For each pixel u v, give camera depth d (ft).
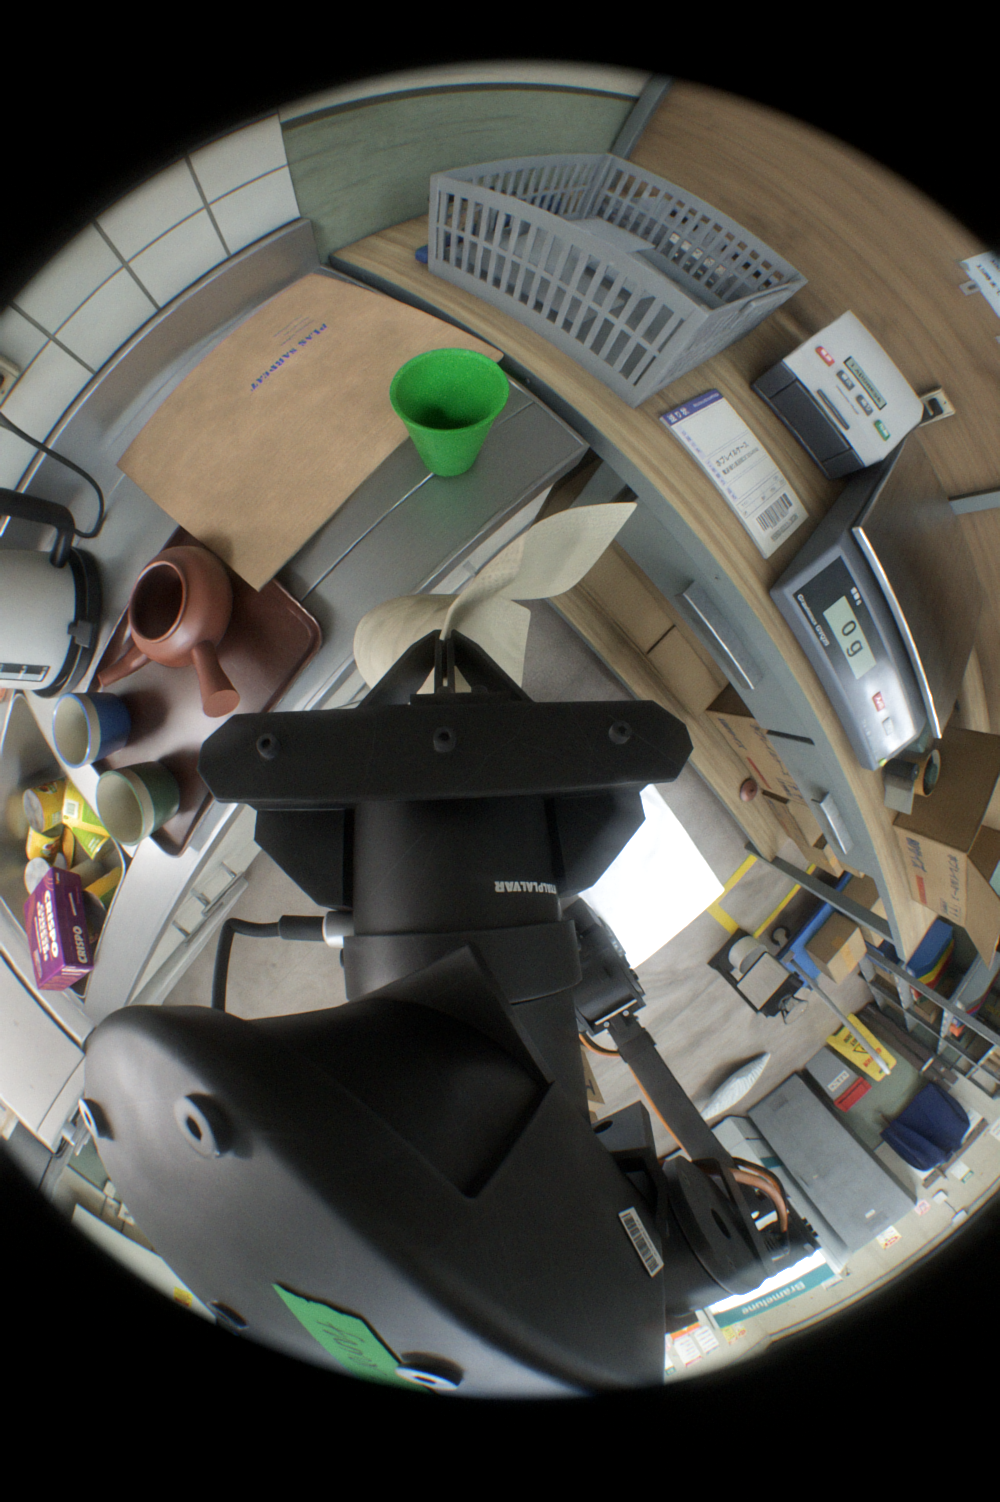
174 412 0.789
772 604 1.285
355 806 0.329
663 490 1.158
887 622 1.113
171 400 0.771
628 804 0.374
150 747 0.969
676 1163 0.201
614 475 1.343
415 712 0.271
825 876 5.050
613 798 0.375
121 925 1.009
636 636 3.144
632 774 0.271
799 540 1.275
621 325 0.783
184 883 1.047
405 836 0.283
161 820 0.872
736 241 0.617
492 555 1.777
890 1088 4.291
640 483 1.182
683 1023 4.967
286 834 0.311
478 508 1.075
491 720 0.277
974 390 0.561
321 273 0.779
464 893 0.264
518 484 1.083
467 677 0.502
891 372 0.726
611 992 1.195
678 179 0.570
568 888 0.327
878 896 3.872
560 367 1.035
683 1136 0.823
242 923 0.304
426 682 0.566
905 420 0.811
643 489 1.198
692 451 1.135
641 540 1.501
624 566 3.047
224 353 0.780
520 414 1.046
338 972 3.903
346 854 0.323
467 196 0.451
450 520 1.067
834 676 1.245
